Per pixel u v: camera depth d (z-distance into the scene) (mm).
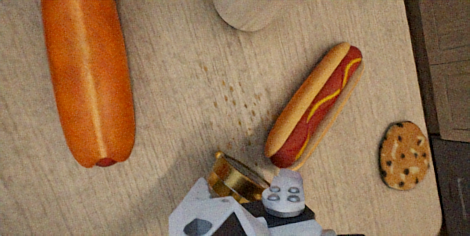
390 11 321
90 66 170
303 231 113
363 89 305
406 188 317
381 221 320
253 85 250
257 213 127
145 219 214
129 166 209
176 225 115
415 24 1402
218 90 237
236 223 86
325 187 286
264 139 256
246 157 248
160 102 217
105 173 202
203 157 232
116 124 178
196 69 229
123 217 208
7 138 179
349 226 300
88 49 169
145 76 212
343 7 292
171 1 220
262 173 255
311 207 279
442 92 1305
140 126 211
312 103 244
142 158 212
